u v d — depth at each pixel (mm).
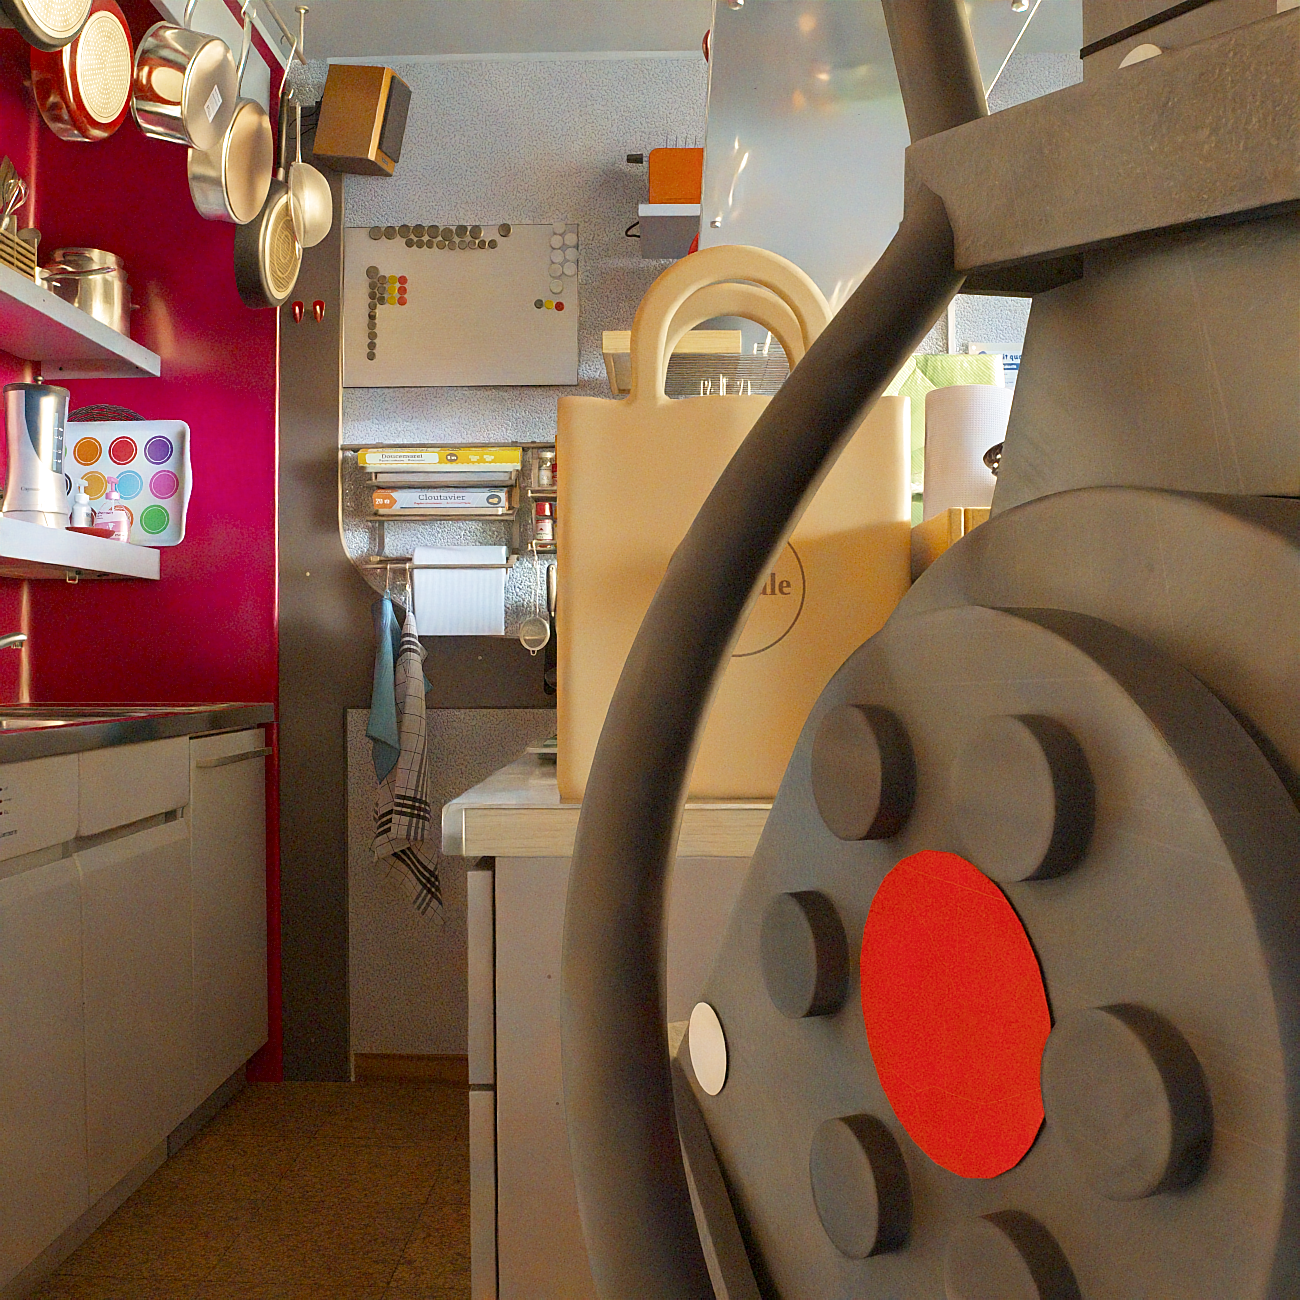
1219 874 57
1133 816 62
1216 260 86
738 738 897
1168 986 59
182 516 2733
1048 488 103
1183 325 89
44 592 2824
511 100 2819
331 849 2822
